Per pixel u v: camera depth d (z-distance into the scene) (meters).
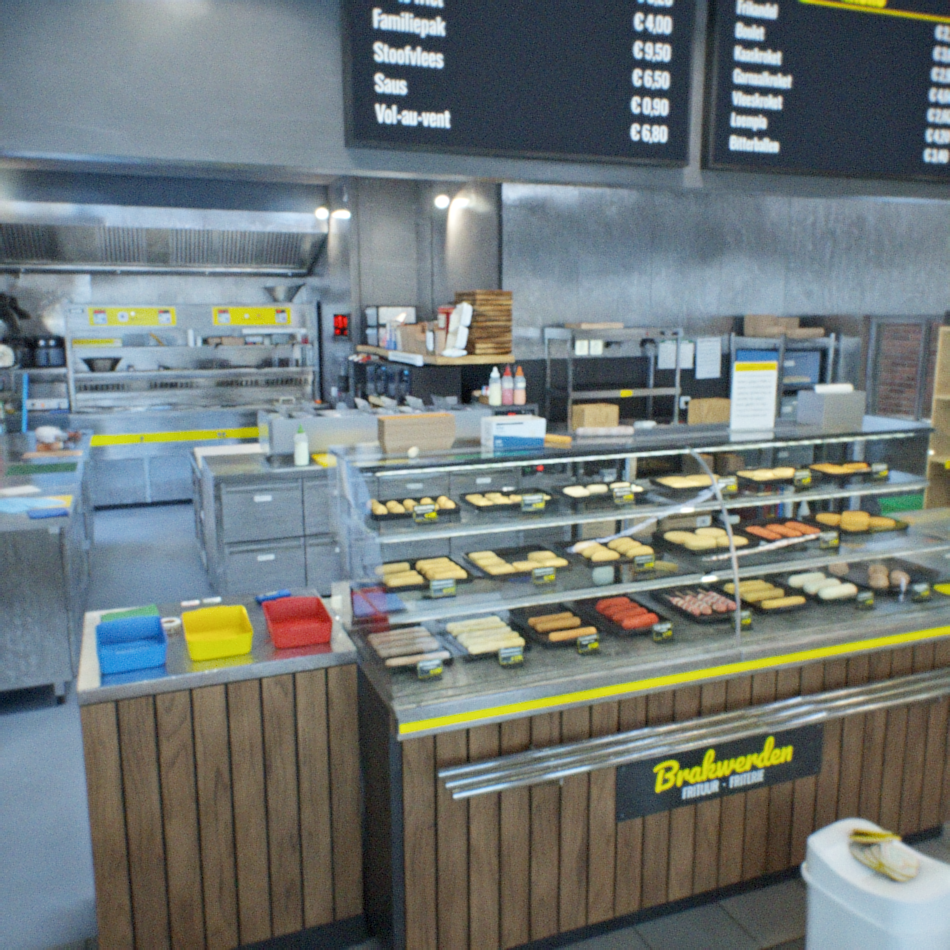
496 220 6.069
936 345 9.461
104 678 2.201
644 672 2.324
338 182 7.700
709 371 6.873
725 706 2.533
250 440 8.380
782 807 2.673
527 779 2.100
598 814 2.422
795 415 6.607
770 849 2.683
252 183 7.870
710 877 2.613
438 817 2.236
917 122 3.023
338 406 7.777
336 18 2.326
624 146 2.637
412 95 2.382
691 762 2.502
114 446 7.947
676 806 2.509
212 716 2.263
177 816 2.274
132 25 2.157
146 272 8.588
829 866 2.211
